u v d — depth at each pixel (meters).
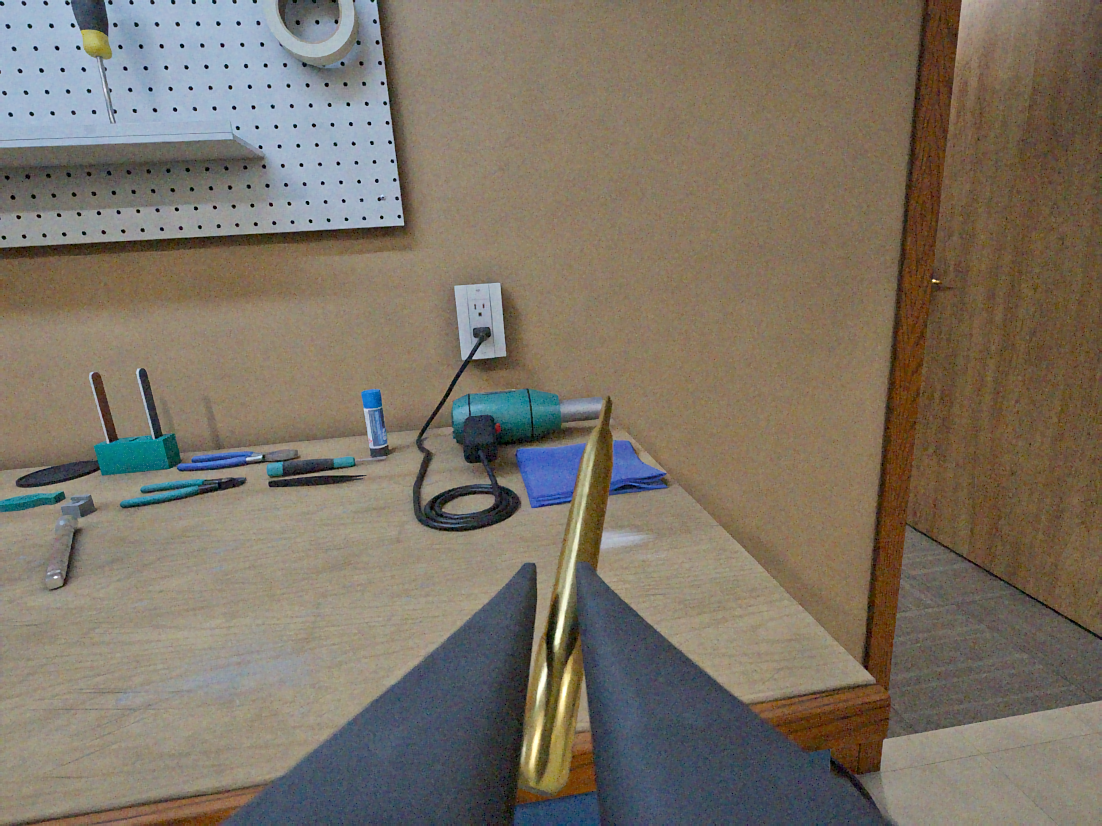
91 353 0.781
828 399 0.956
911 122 0.860
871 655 1.090
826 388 0.950
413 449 0.755
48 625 0.391
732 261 0.875
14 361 0.771
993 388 1.776
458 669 0.067
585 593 0.106
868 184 0.875
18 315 0.758
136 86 0.694
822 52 0.818
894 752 1.211
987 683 1.386
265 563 0.460
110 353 0.785
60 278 0.754
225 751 0.271
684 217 0.848
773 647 0.318
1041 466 1.638
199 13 0.684
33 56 0.672
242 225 0.747
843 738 0.279
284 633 0.363
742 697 0.283
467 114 0.773
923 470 2.108
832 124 0.845
